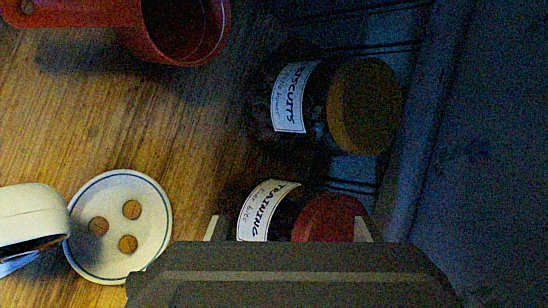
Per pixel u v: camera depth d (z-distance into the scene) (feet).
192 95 1.656
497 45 1.715
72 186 1.438
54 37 1.372
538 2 1.661
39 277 1.403
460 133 1.702
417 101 1.776
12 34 1.307
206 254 0.615
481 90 1.701
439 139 1.752
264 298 0.544
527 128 1.548
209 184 1.729
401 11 2.043
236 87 1.764
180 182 1.657
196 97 1.667
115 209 1.504
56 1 1.165
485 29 1.769
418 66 1.824
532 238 1.433
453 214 1.624
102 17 1.235
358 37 2.168
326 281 0.575
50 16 1.160
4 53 1.299
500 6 1.757
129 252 1.523
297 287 0.564
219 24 1.493
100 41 1.451
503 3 1.753
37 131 1.366
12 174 1.336
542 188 1.459
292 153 1.957
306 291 0.556
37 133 1.366
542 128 1.516
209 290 0.558
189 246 0.633
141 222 1.561
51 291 1.427
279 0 2.685
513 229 1.477
